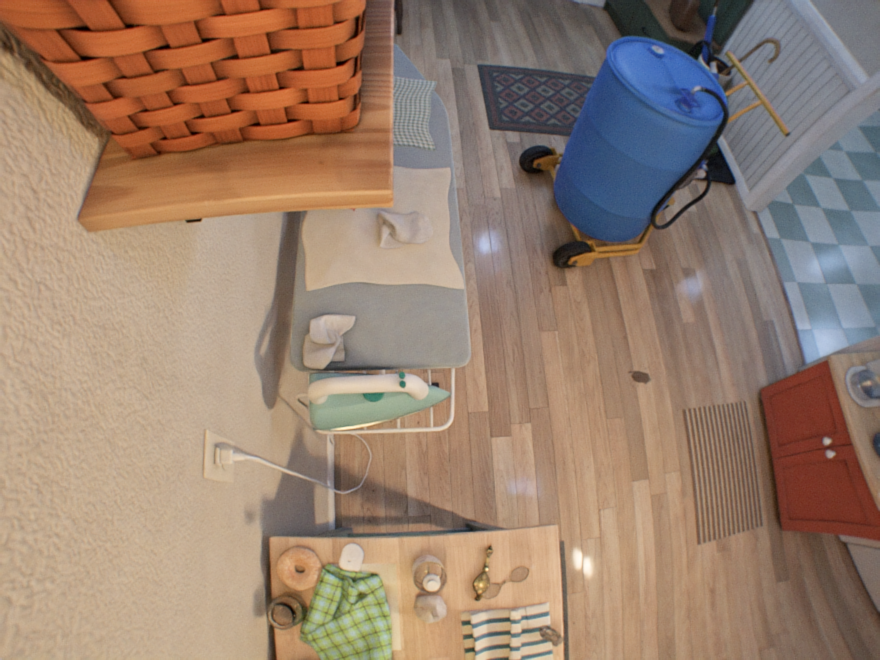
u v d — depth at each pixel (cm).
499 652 73.2
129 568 35.3
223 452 60.4
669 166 147.5
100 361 35.2
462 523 163.9
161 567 41.3
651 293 204.4
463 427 177.2
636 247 197.9
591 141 160.5
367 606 74.0
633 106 133.7
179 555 46.1
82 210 31.3
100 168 33.0
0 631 22.7
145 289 44.1
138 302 42.6
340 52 26.5
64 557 27.2
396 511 164.2
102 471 33.8
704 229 222.1
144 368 43.6
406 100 120.8
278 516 92.4
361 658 70.1
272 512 88.3
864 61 152.7
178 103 30.7
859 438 127.4
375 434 174.2
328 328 94.2
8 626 23.1
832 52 162.3
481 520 164.6
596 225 191.3
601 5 305.1
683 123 128.9
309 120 32.6
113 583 32.4
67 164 29.2
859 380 134.5
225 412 67.6
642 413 183.0
